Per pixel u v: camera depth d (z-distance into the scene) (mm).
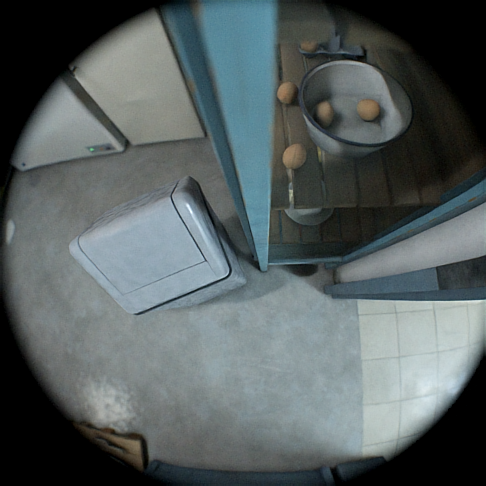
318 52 466
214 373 1204
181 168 1509
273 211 735
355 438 1071
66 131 1255
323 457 1058
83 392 1211
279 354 1206
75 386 1221
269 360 1202
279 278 1300
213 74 133
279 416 1130
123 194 1496
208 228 602
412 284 474
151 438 1133
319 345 1203
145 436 1137
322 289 1270
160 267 599
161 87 1086
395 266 644
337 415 1110
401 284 519
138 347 1260
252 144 202
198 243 588
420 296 499
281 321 1245
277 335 1230
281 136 448
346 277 1070
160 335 1269
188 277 640
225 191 1448
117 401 1191
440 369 1115
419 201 413
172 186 651
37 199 1553
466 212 375
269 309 1264
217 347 1235
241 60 123
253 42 112
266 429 1118
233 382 1187
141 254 564
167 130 1414
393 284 555
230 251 1015
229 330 1252
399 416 1077
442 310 1191
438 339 1156
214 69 128
